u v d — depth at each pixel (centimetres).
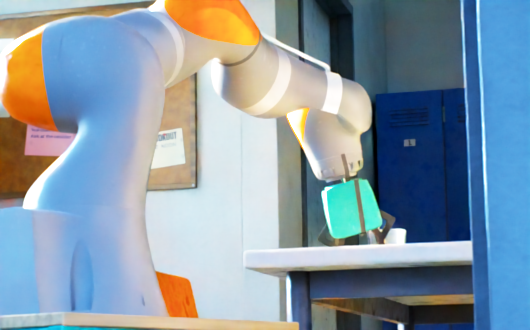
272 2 430.7
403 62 634.6
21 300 170.4
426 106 581.1
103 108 178.8
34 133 444.3
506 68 73.6
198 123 430.7
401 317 294.1
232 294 418.3
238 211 422.3
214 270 421.2
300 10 462.0
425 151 578.1
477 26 79.3
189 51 221.9
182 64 209.7
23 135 445.5
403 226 575.3
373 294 203.0
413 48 634.4
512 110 73.1
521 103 73.1
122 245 177.0
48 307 169.2
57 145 441.4
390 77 635.1
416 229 573.5
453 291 199.9
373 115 594.0
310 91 240.3
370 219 251.2
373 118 593.6
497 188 72.7
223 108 429.3
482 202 77.6
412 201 576.0
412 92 583.9
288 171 434.9
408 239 573.8
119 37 181.4
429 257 194.7
